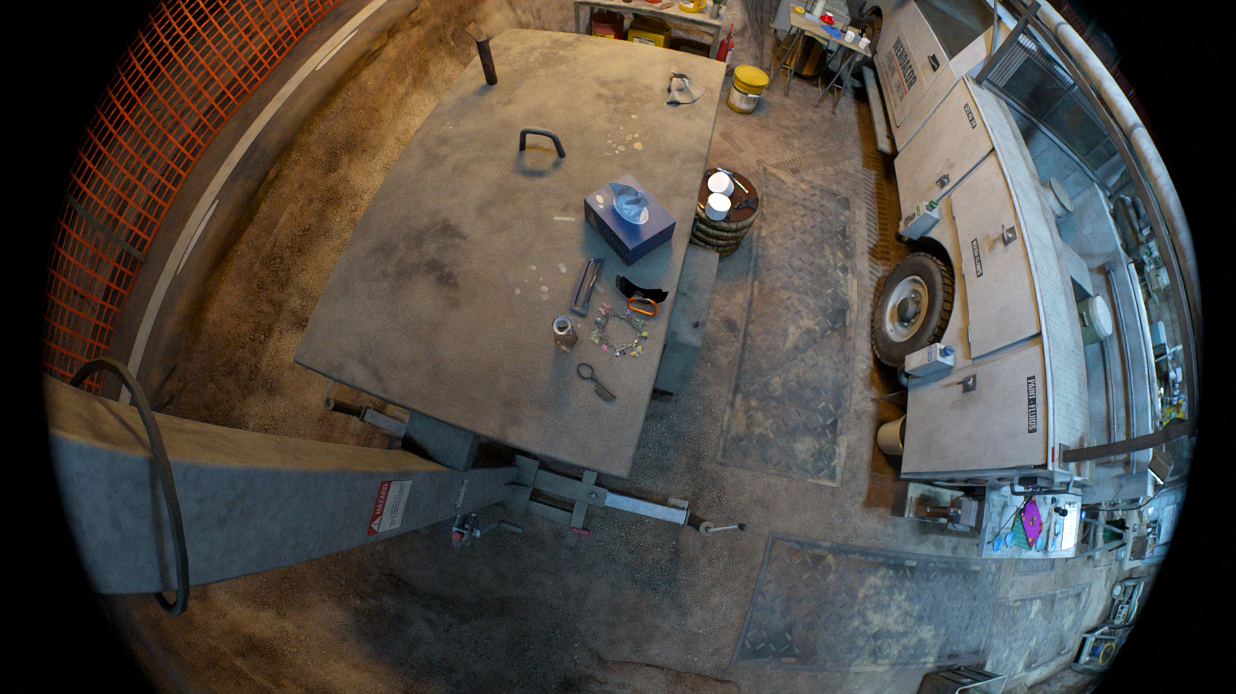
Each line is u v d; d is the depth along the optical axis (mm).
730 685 1829
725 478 2238
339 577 1723
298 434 1748
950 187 1765
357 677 1238
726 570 2076
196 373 1169
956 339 1617
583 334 960
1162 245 434
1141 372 1073
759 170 2919
